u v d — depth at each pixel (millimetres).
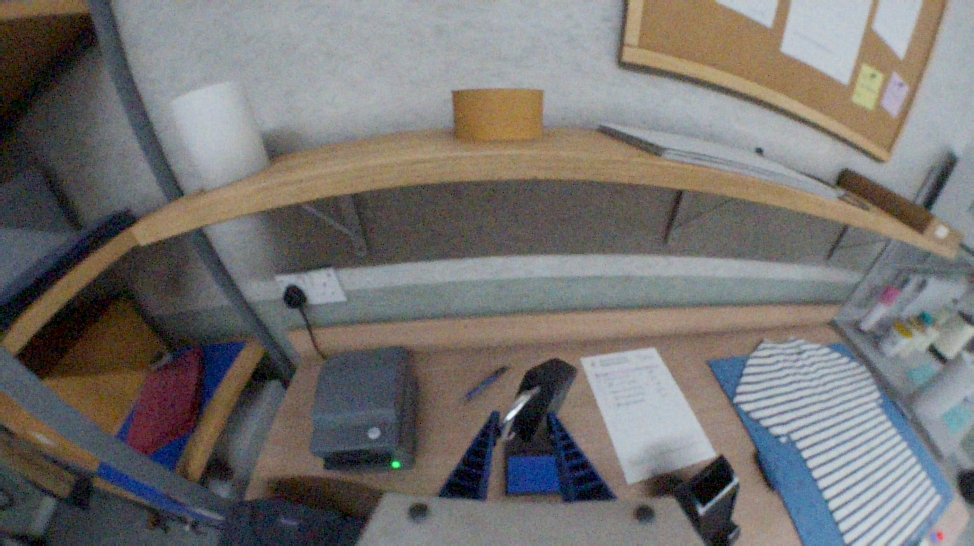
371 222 449
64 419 138
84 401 287
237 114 196
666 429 522
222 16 179
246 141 218
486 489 123
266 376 707
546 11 260
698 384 599
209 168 202
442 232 481
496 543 63
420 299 581
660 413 548
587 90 337
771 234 525
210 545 876
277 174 207
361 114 327
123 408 386
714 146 310
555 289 598
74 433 148
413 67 295
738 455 471
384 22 248
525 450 495
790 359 635
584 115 363
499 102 222
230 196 184
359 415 402
